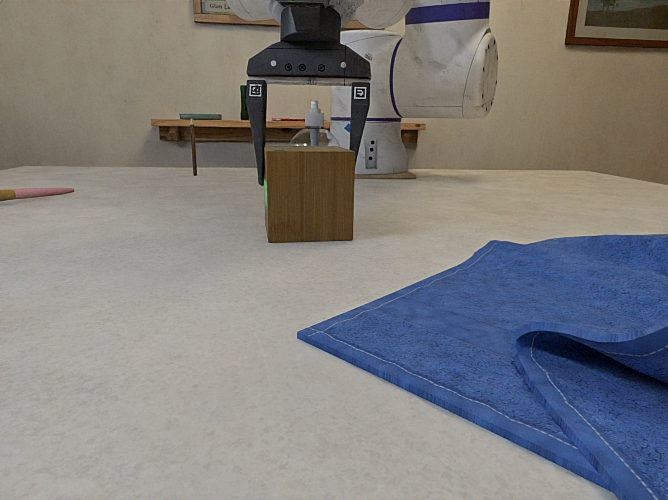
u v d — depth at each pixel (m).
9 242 0.453
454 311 0.297
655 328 0.187
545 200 0.754
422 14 0.853
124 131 1.576
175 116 1.584
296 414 0.198
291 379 0.224
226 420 0.193
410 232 0.522
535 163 1.793
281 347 0.255
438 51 0.863
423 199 0.743
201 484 0.159
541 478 0.164
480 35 0.856
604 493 0.158
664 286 0.313
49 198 0.694
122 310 0.300
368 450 0.177
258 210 0.632
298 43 0.482
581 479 0.164
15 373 0.225
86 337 0.263
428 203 0.708
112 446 0.176
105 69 1.519
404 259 0.421
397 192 0.811
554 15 1.654
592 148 1.806
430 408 0.203
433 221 0.582
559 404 0.193
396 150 1.008
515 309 0.301
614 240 0.413
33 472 0.163
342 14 0.486
